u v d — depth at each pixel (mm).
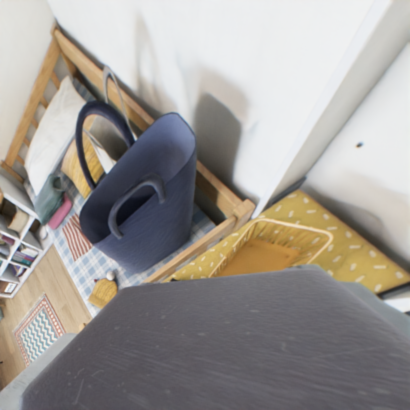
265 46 305
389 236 309
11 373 2872
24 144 1456
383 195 284
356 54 181
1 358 3072
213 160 601
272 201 400
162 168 631
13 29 995
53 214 1259
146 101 733
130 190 382
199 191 816
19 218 1679
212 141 551
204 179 620
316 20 243
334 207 357
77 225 1225
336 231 345
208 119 511
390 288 315
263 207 421
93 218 729
